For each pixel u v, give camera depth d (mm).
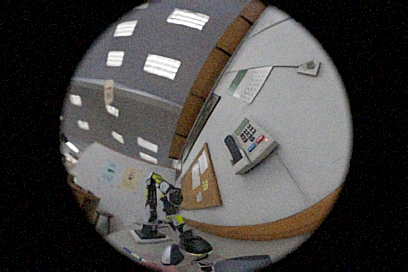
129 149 3416
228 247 97
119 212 482
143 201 960
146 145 3272
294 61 123
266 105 280
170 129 2792
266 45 253
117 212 454
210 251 84
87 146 1782
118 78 1347
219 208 324
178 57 1441
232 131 461
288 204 98
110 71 1052
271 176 191
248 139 286
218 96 763
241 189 275
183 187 937
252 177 255
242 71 495
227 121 537
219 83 922
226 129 522
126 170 1192
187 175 919
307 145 112
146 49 1080
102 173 710
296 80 141
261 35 275
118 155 1272
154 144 3214
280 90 215
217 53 789
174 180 1738
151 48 1105
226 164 420
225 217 262
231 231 179
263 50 287
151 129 2738
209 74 1003
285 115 195
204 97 1236
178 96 2128
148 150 3441
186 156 1246
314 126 96
